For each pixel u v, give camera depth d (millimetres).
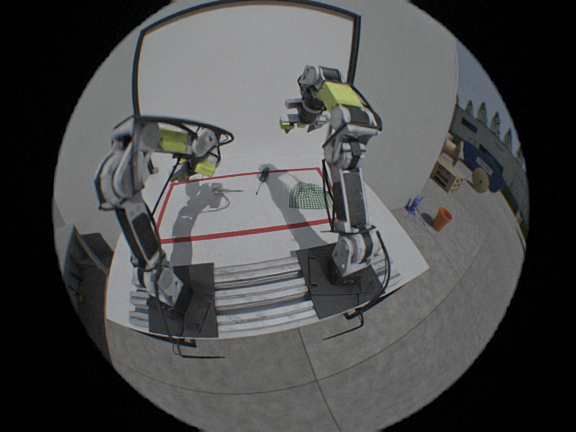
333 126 296
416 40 543
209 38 439
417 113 1102
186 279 371
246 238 557
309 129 557
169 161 825
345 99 284
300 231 598
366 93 926
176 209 622
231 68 601
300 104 428
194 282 370
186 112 681
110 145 605
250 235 568
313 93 359
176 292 281
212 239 539
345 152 306
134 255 220
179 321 287
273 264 454
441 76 793
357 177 344
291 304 411
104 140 550
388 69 797
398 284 455
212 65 558
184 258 471
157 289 216
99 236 964
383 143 1263
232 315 339
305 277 426
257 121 838
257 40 523
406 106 1039
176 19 233
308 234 591
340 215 351
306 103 405
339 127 278
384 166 1454
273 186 776
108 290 292
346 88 301
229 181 783
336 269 376
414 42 568
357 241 316
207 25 369
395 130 1193
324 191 374
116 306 269
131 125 135
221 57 542
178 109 652
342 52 633
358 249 313
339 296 389
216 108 724
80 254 817
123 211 169
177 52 426
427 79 844
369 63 762
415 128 1217
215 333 294
